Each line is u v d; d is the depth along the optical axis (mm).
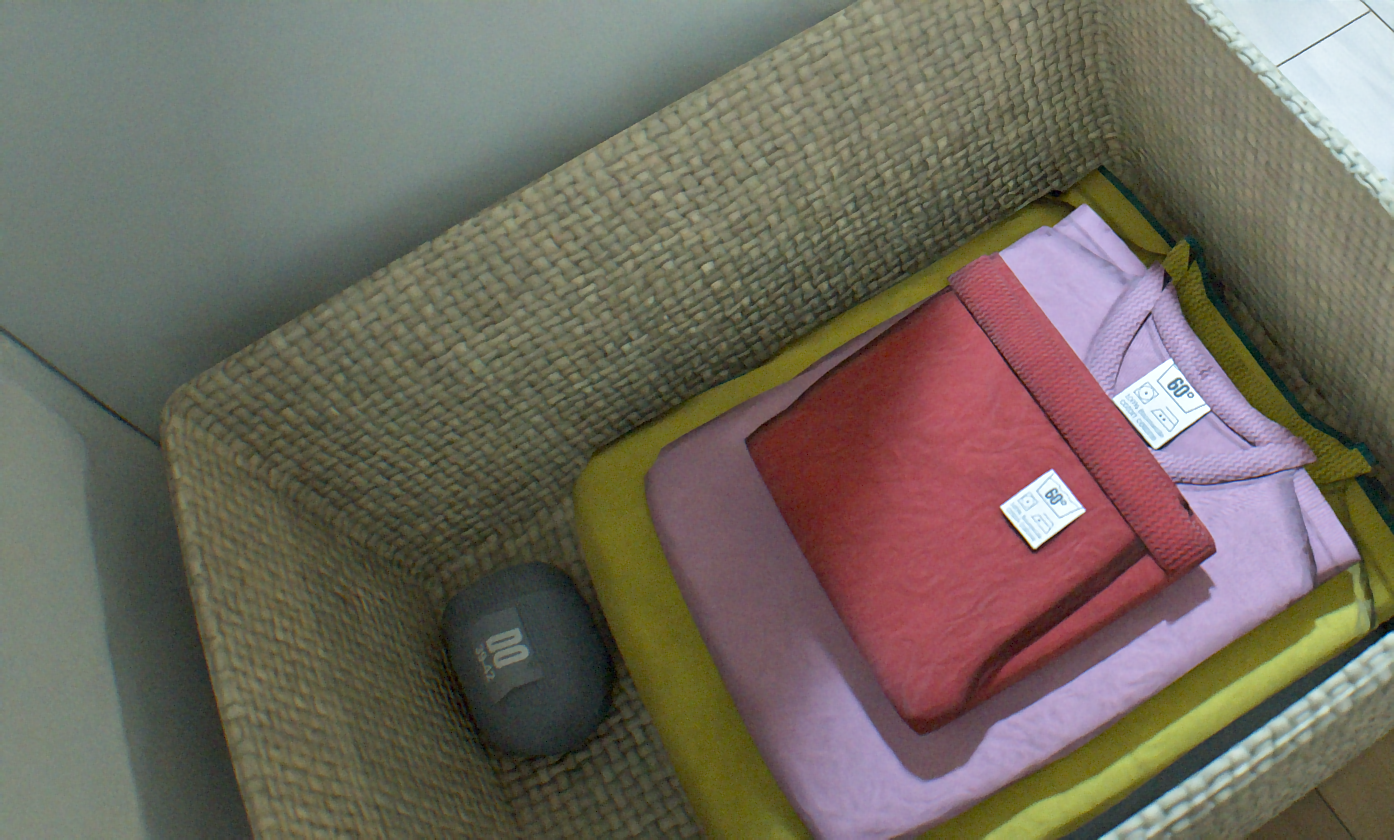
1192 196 633
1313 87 741
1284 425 546
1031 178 666
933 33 564
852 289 634
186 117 411
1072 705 454
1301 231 535
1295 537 493
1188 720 464
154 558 432
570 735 497
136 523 433
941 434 511
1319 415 609
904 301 590
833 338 579
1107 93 658
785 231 581
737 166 540
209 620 370
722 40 547
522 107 505
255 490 456
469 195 514
